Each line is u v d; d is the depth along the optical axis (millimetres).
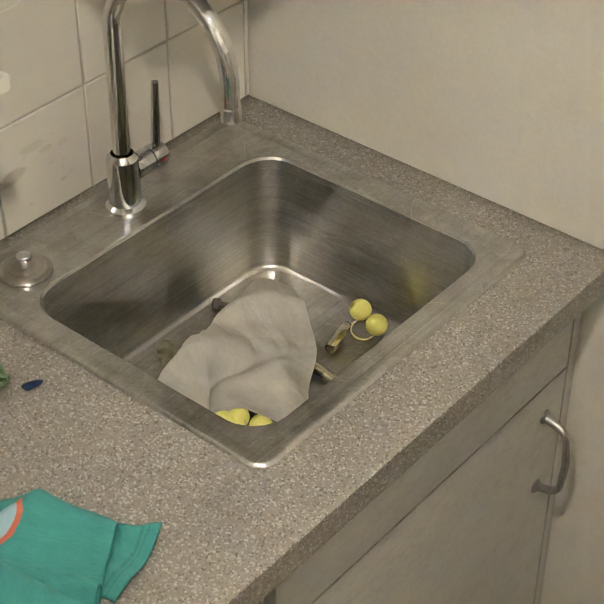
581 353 2058
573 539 2248
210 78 2151
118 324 2002
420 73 2006
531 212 1996
